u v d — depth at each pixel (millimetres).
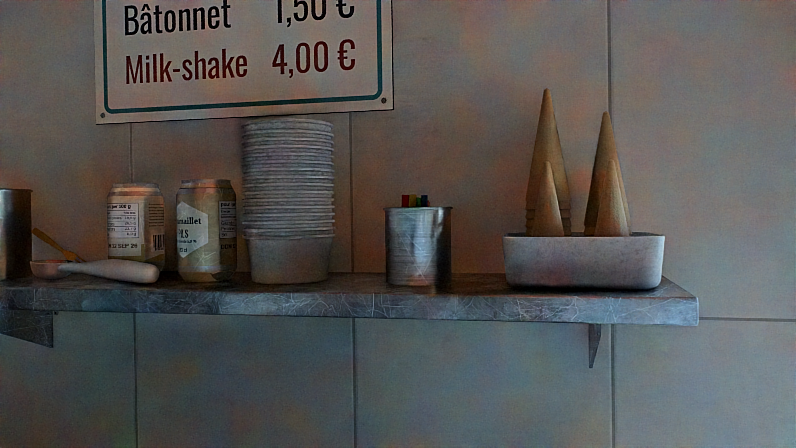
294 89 851
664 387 764
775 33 733
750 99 739
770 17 734
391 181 832
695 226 754
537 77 791
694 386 757
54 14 938
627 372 773
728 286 747
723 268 748
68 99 935
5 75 958
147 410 914
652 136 763
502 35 799
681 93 755
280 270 712
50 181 944
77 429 940
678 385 760
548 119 700
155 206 825
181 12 885
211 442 893
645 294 588
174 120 890
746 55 740
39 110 946
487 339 808
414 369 829
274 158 706
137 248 809
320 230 724
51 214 944
